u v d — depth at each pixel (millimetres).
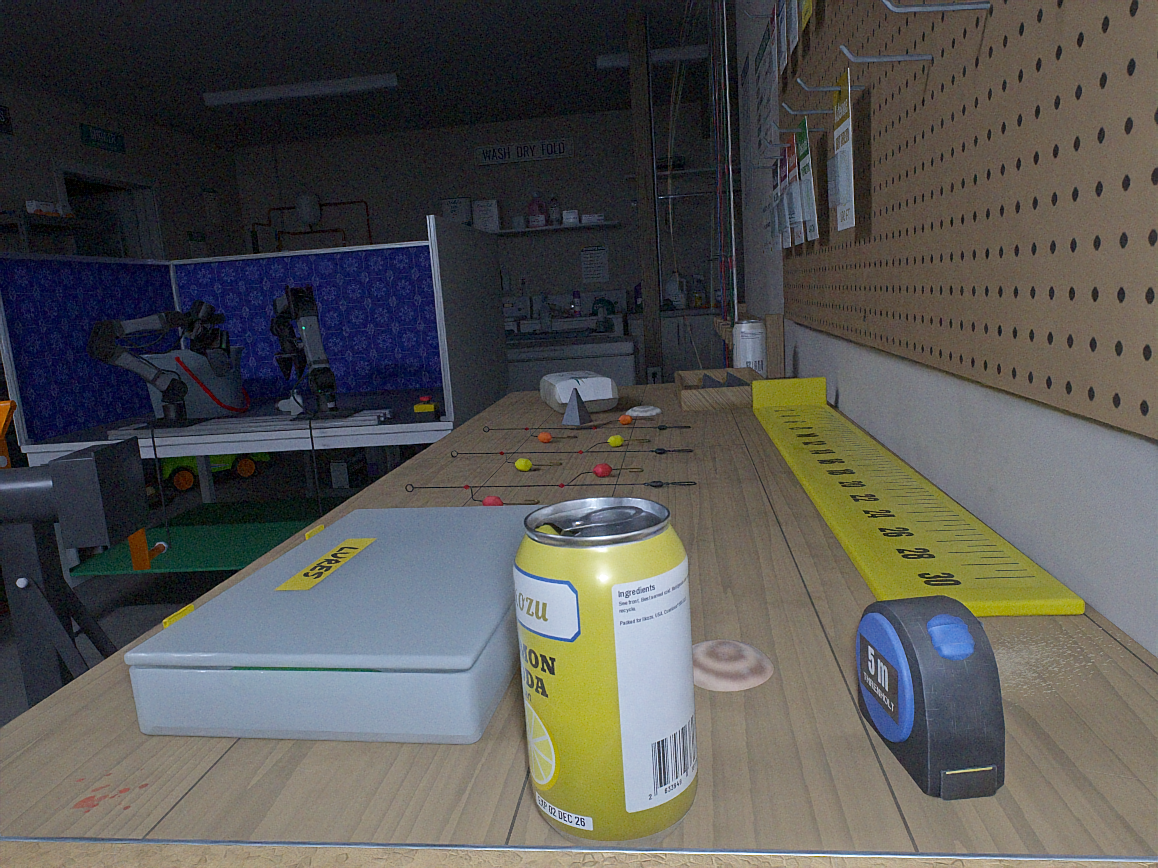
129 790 370
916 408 850
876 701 358
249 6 3675
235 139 6447
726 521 717
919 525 634
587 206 6529
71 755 404
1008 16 515
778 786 339
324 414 2795
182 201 6052
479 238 3276
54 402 3027
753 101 2339
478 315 3178
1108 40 400
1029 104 491
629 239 6536
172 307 3809
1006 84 523
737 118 6280
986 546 576
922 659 321
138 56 4260
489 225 6464
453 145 6568
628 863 183
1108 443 468
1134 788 322
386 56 4563
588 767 293
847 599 528
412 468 1041
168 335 3765
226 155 6680
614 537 284
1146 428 383
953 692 319
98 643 1600
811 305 1331
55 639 1503
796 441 986
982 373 589
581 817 298
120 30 3862
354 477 4314
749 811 325
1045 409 547
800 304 1451
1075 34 432
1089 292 430
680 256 6513
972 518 643
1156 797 316
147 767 388
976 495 685
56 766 394
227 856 195
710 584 571
